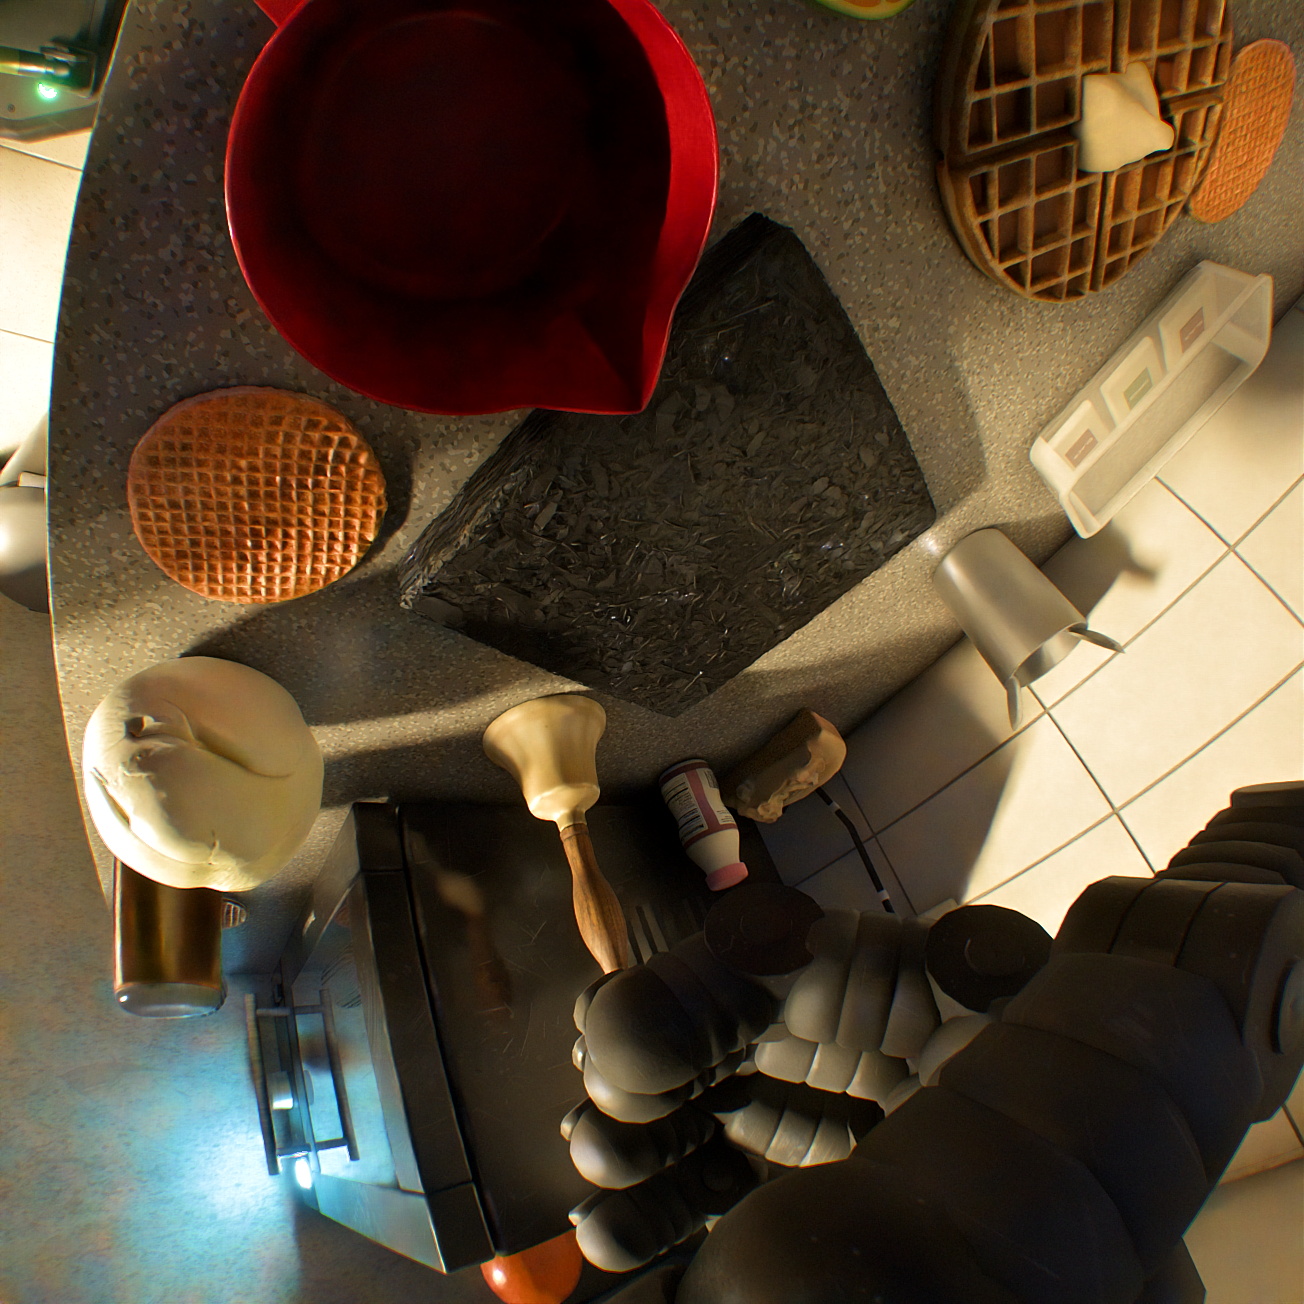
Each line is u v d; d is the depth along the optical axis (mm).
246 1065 547
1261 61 134
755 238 166
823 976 56
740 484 237
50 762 607
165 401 154
